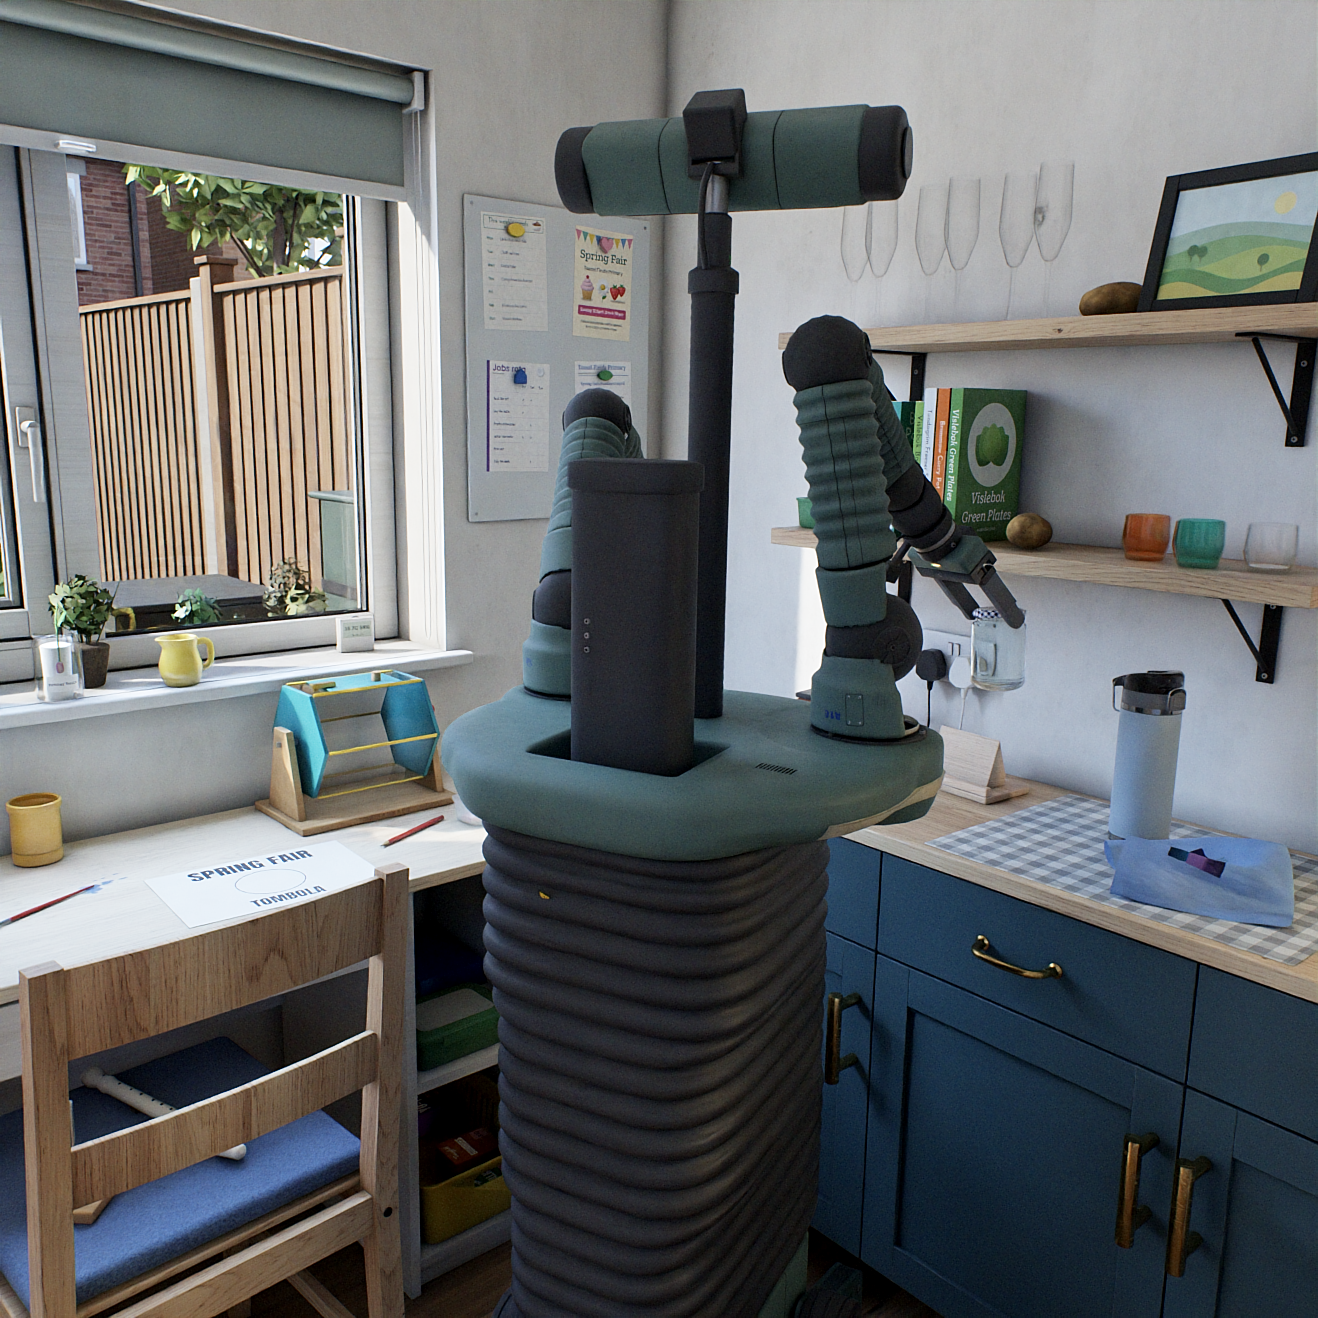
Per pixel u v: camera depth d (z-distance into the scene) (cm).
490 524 242.2
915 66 207.6
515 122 231.2
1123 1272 157.3
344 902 140.3
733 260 244.4
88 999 121.8
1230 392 174.8
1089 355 190.1
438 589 239.5
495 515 241.7
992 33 196.2
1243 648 177.7
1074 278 190.5
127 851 193.9
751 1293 146.6
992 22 196.0
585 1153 130.9
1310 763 172.7
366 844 198.5
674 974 122.9
